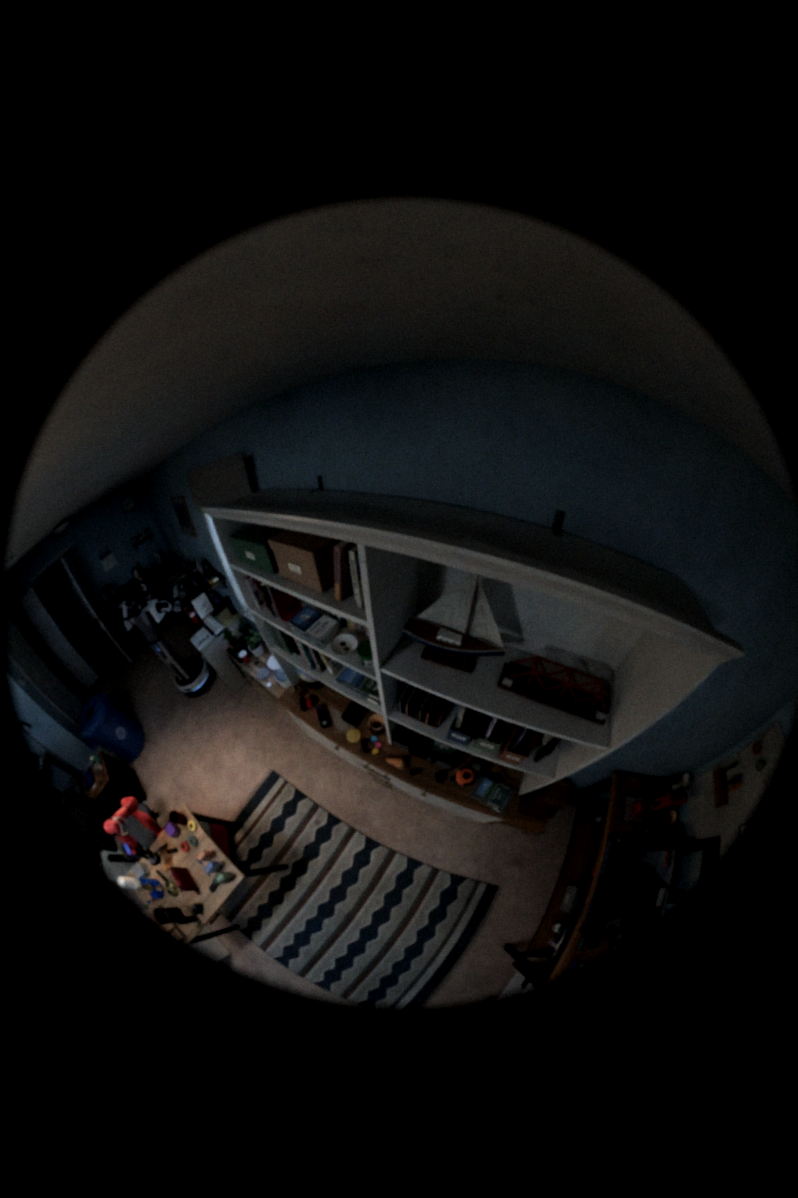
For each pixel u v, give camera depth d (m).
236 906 0.594
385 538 0.419
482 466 0.551
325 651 0.898
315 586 0.732
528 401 0.400
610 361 0.190
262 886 0.827
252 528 0.885
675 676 0.335
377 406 0.558
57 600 1.474
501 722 0.953
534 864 1.033
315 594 0.732
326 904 0.824
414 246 0.059
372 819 1.442
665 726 0.644
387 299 0.155
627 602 0.266
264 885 0.840
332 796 1.568
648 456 0.321
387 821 1.434
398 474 0.669
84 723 0.811
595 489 0.441
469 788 1.052
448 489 0.631
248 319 0.132
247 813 1.308
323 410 0.624
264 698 2.243
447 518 0.550
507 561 0.334
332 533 0.491
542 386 0.361
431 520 0.537
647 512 0.391
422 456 0.604
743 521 0.206
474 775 1.019
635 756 0.834
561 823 1.261
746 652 0.298
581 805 1.211
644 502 0.384
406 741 1.161
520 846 1.184
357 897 0.907
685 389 0.125
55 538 0.983
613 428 0.335
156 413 0.300
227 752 1.711
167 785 1.242
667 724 0.634
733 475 0.181
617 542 0.477
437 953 0.507
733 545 0.254
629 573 0.391
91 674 1.725
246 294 0.082
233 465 0.898
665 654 0.399
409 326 0.241
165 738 1.621
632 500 0.401
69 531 1.217
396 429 0.583
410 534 0.392
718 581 0.325
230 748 1.751
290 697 1.470
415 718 0.981
